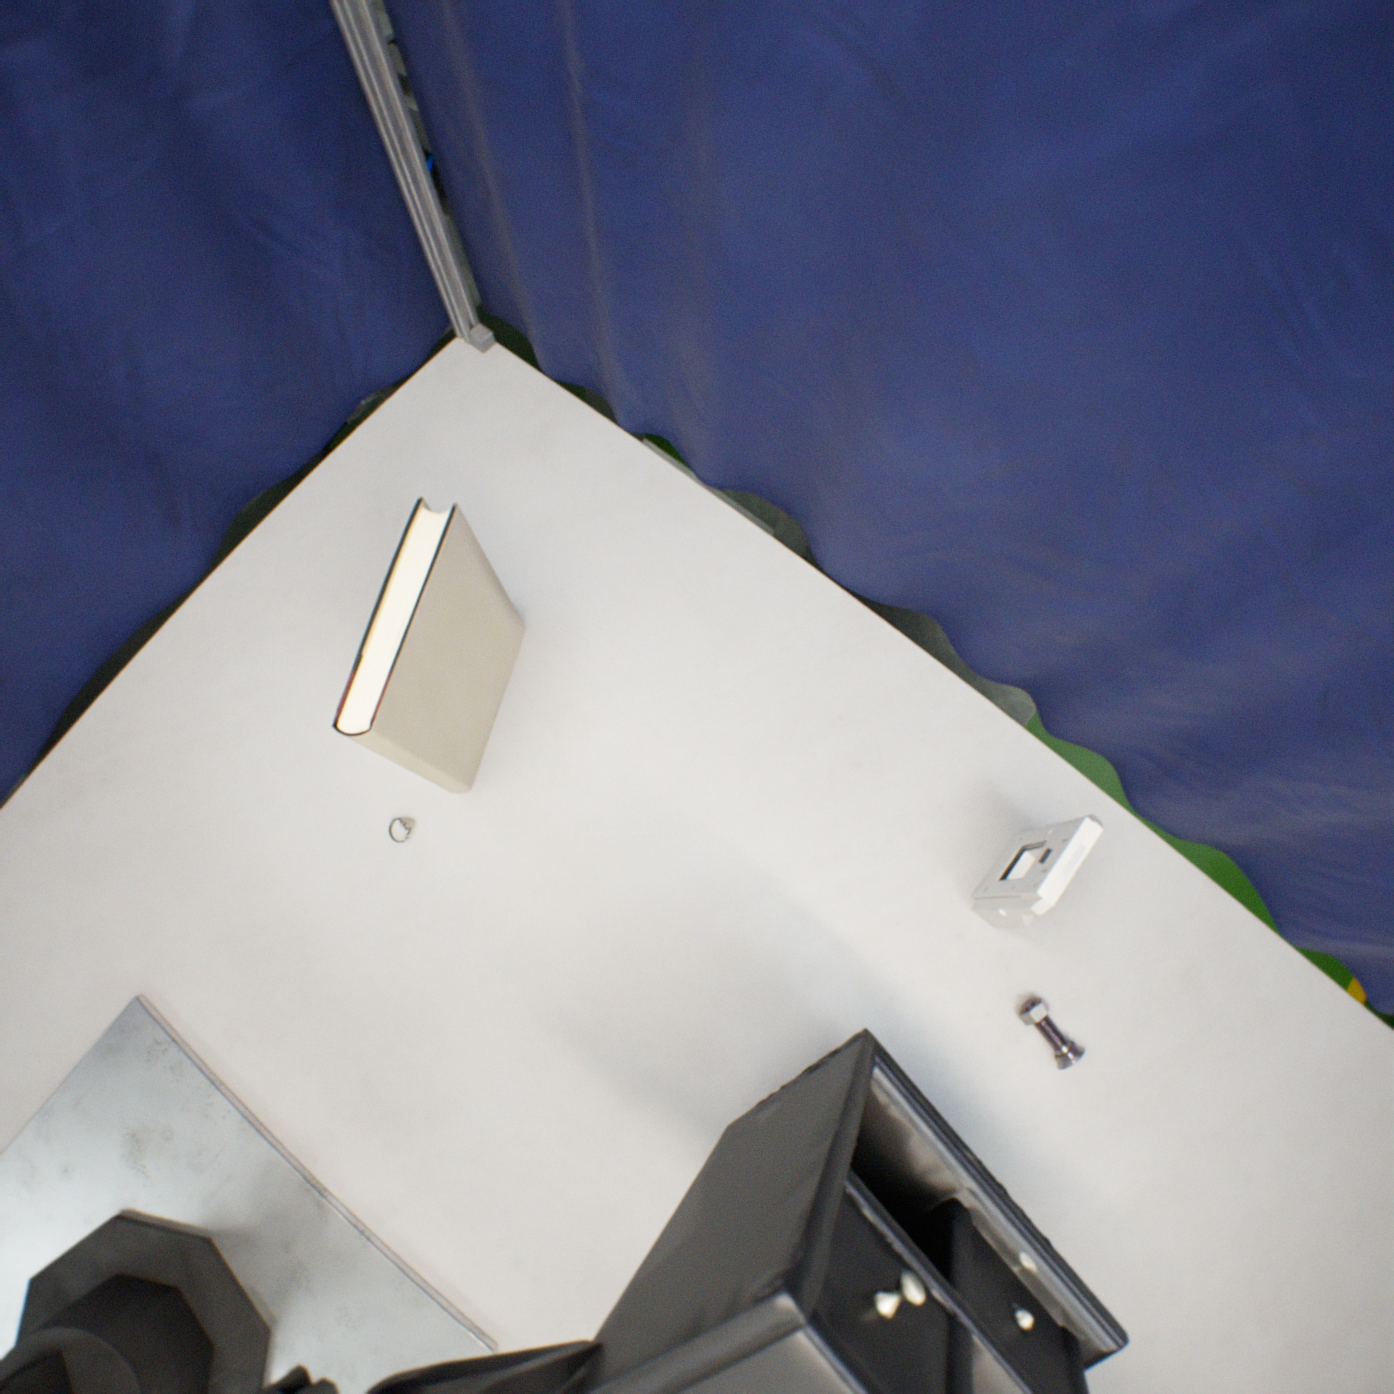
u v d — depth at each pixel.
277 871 0.618
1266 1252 0.541
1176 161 0.247
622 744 0.648
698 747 0.648
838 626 0.676
